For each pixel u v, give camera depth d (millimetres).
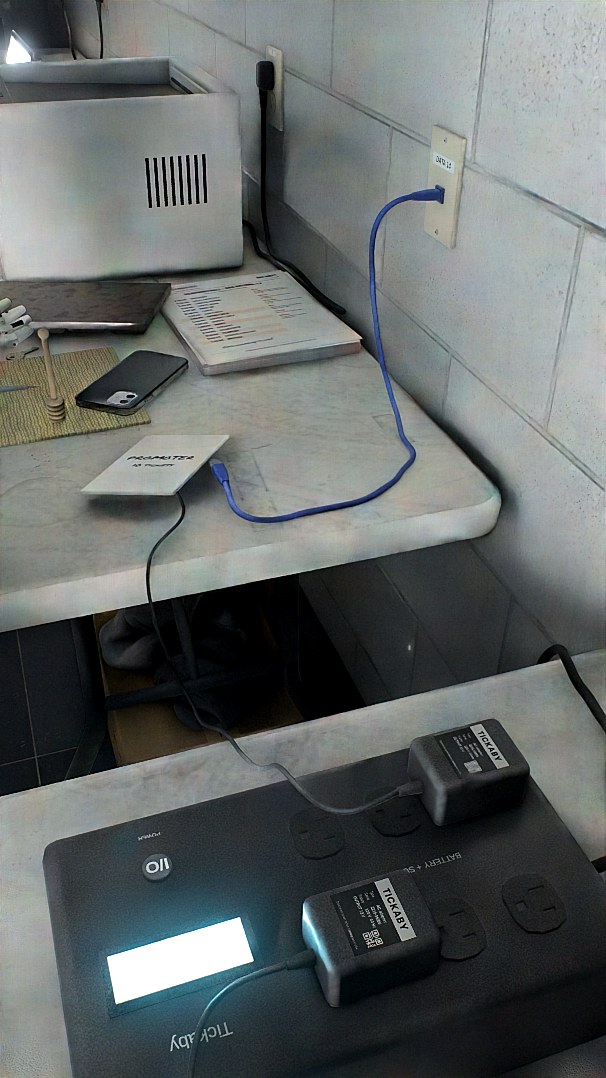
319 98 1312
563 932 464
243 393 1138
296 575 1158
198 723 1362
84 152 1314
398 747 679
